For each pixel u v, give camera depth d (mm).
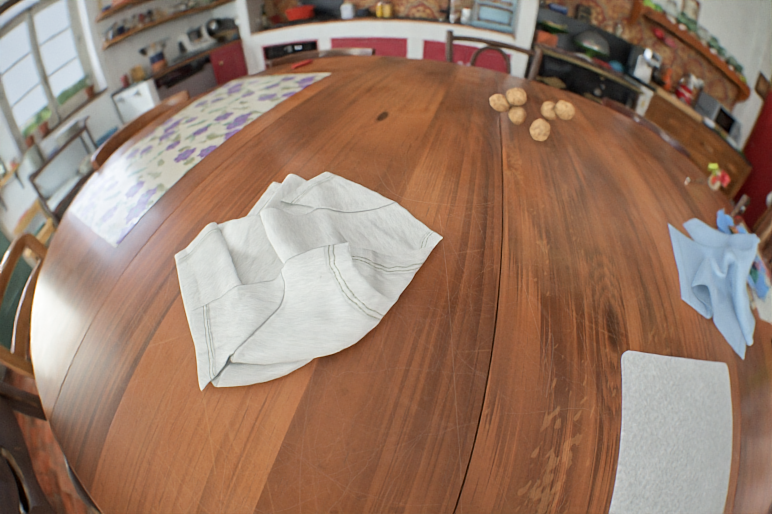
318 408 177
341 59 882
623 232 297
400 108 512
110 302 217
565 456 142
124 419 139
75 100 1018
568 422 160
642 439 130
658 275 248
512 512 120
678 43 883
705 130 969
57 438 84
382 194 329
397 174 356
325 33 1647
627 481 109
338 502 131
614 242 284
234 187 346
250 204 321
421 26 1446
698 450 95
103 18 753
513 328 218
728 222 323
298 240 252
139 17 1088
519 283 248
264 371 182
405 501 133
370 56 906
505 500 127
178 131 524
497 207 318
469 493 135
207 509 109
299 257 228
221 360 186
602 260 265
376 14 1870
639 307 222
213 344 198
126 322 204
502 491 133
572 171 386
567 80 1341
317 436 163
